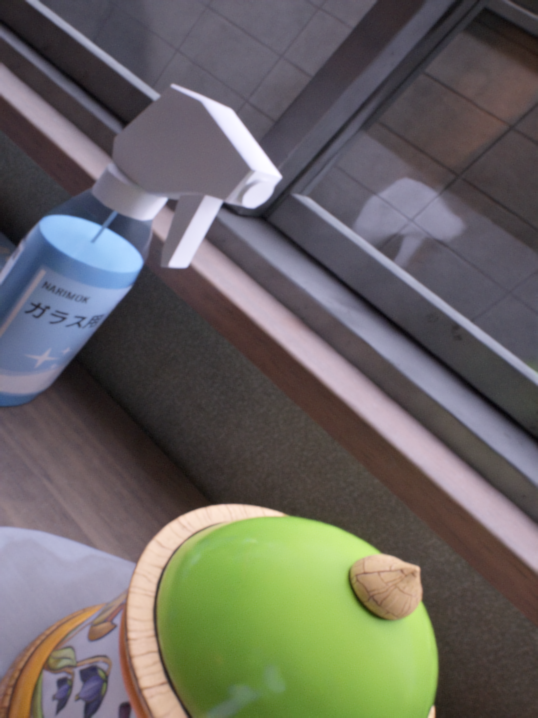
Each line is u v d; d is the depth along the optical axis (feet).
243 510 0.784
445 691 1.233
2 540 0.947
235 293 1.191
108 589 0.976
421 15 1.137
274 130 1.311
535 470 1.114
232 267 1.296
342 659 0.532
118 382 1.587
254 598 0.561
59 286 1.078
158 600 0.599
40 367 1.228
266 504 1.396
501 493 1.097
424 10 1.129
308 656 0.527
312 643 0.534
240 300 1.176
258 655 0.527
